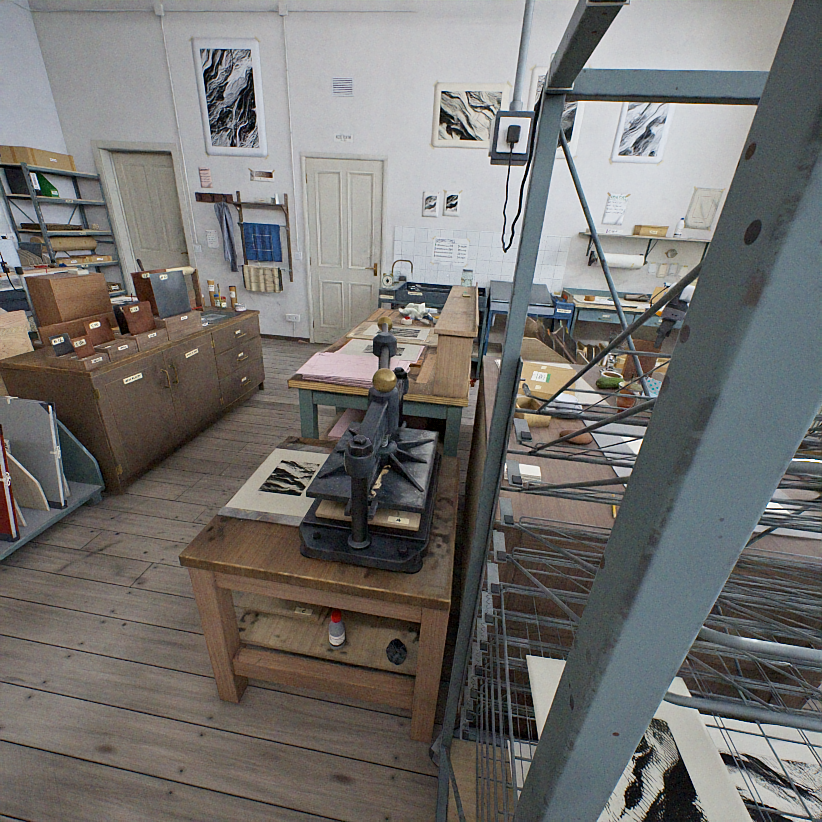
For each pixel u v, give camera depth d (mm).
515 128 1093
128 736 1239
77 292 2464
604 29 342
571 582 979
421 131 4193
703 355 109
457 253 4618
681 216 4158
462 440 3107
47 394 2057
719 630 971
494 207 4381
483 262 4617
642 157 4000
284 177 4574
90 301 2555
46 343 2296
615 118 3910
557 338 2746
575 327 4771
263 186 4647
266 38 4065
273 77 4194
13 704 1300
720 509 117
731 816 526
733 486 113
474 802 1042
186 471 2528
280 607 1394
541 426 1370
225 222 4775
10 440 1936
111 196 4977
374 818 1101
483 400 1657
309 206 4663
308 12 3929
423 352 2056
